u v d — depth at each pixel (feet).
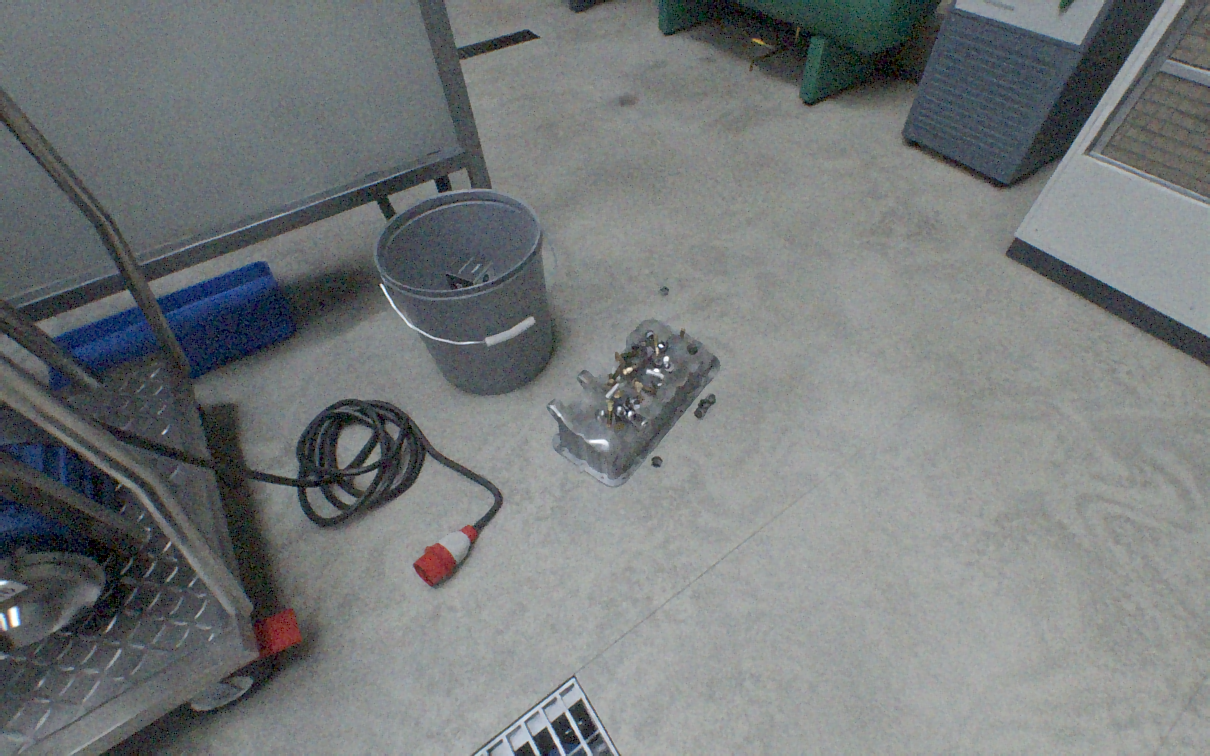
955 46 5.271
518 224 3.884
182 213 3.348
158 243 3.373
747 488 3.550
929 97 5.691
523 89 7.306
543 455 3.739
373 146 3.755
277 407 4.046
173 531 2.001
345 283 4.906
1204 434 3.732
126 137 2.974
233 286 4.864
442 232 3.949
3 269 3.021
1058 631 2.973
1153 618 3.004
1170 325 4.179
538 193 5.744
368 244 5.257
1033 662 2.881
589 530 3.393
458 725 2.758
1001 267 4.854
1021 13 4.726
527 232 3.859
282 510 3.522
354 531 3.422
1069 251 4.421
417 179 3.960
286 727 2.768
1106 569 3.176
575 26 8.691
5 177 2.798
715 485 3.569
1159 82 3.577
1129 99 3.730
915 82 7.138
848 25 5.850
